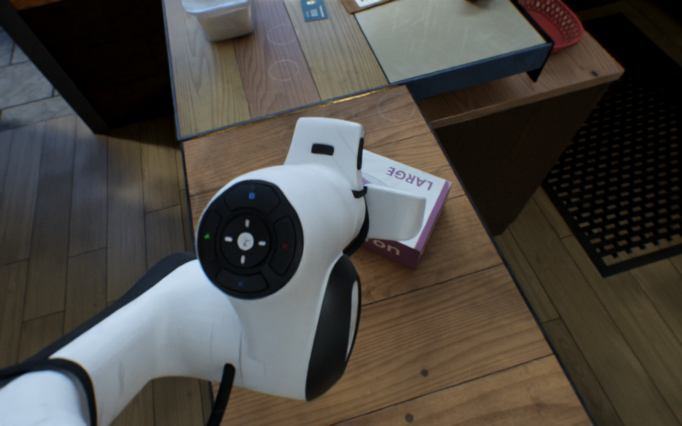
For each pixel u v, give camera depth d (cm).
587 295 159.6
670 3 243.8
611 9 244.8
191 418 147.4
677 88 208.4
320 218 24.9
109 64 192.1
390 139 72.8
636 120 199.9
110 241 187.5
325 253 25.8
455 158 111.7
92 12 170.5
